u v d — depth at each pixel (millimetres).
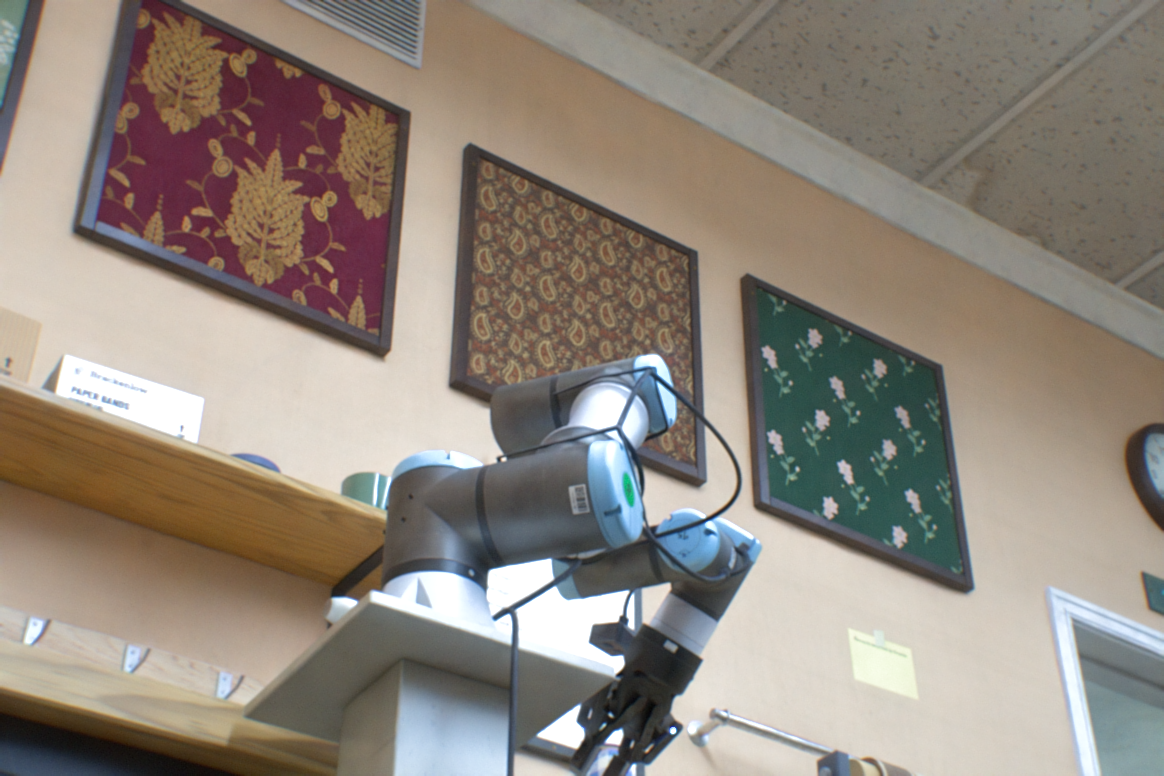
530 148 3482
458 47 3508
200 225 2879
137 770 1526
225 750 1527
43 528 2477
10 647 1462
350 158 3152
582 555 1899
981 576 3627
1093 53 3796
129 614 2485
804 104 3911
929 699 3350
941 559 3548
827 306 3788
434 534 1550
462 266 3173
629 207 3569
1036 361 4147
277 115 3101
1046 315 4273
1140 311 4422
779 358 3572
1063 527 3876
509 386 1815
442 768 1422
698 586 1961
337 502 2522
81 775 1497
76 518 2512
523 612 2866
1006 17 3723
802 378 3583
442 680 1463
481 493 1555
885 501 3539
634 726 1970
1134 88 3878
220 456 2447
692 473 3249
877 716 3246
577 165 3540
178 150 2932
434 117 3365
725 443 1767
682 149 3769
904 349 3828
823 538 3406
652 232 3532
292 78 3168
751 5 3695
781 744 3074
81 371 2433
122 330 2714
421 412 2976
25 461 2438
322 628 2653
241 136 3028
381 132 3231
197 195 2907
